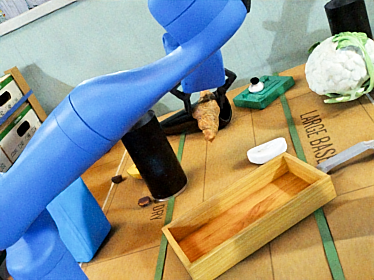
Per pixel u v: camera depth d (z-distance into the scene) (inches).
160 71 21.09
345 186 32.03
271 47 57.95
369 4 54.48
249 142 43.74
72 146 21.71
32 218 23.81
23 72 62.12
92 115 21.12
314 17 55.70
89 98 21.15
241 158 41.70
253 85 51.05
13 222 23.51
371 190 30.53
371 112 39.12
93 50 59.83
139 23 57.60
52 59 60.87
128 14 57.13
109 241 38.87
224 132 48.02
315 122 41.71
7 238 23.99
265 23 56.48
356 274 25.11
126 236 38.42
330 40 40.44
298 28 56.50
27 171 22.42
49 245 26.45
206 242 32.49
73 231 35.57
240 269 29.26
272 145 39.41
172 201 40.05
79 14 57.57
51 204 34.27
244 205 34.44
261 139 43.24
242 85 60.80
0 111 52.58
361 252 26.30
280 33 56.97
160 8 19.39
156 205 40.80
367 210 29.05
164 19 19.81
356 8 43.16
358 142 36.04
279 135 42.44
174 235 33.75
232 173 40.06
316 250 27.92
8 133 52.59
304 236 29.42
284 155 35.19
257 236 29.62
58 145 21.77
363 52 38.72
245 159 41.23
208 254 28.74
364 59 38.90
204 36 19.75
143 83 21.12
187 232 34.09
